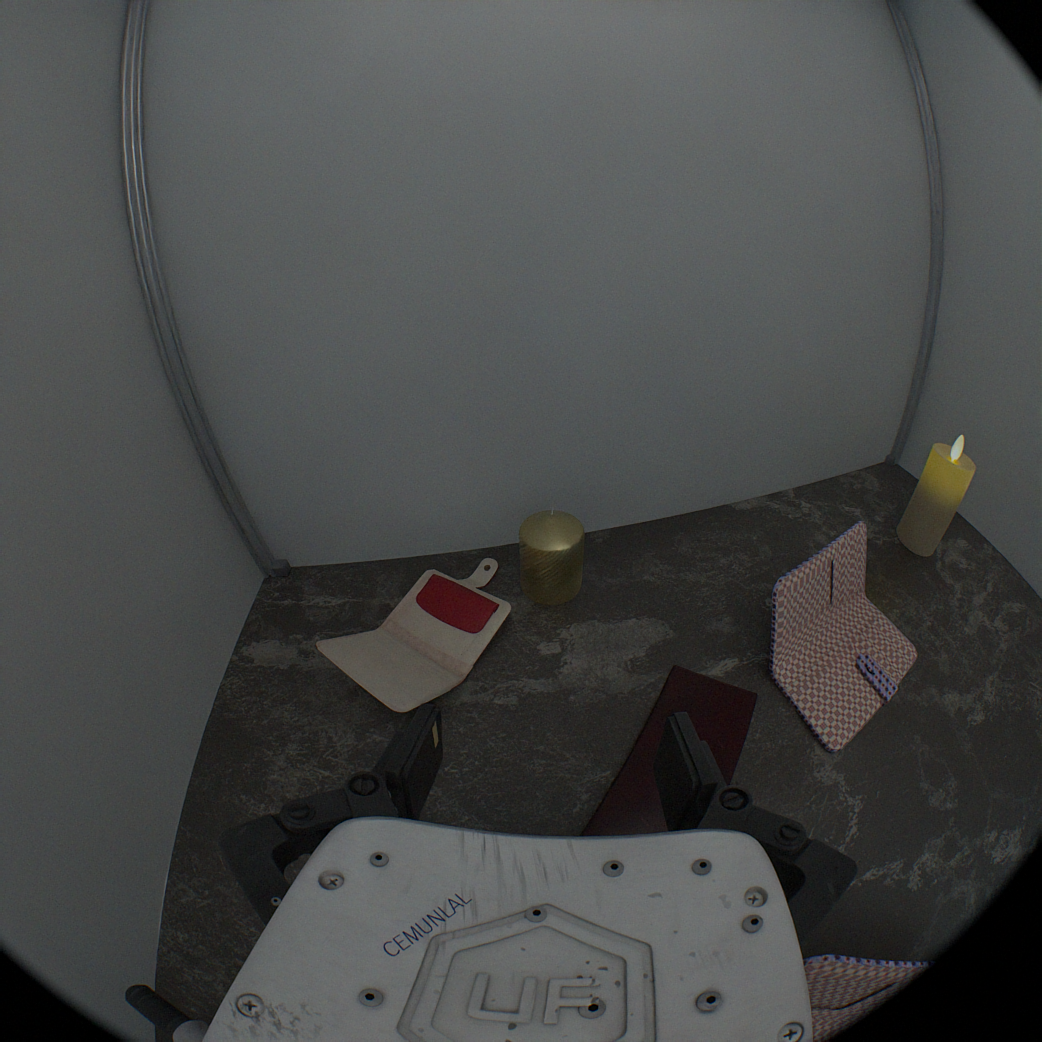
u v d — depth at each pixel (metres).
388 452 0.406
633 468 0.438
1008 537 0.186
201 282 0.294
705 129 0.241
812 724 0.194
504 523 0.466
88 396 0.211
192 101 0.191
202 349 0.328
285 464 0.405
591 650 0.333
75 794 0.094
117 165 0.189
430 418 0.390
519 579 0.430
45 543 0.155
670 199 0.284
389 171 0.266
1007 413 0.188
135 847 0.111
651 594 0.378
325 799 0.078
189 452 0.352
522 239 0.306
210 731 0.265
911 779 0.096
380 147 0.253
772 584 0.346
